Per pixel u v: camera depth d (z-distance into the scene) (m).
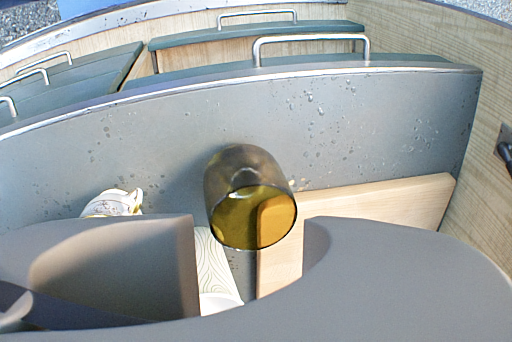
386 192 0.381
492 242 0.363
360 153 0.365
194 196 0.353
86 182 0.313
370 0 0.555
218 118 0.305
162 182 0.334
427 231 0.051
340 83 0.308
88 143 0.288
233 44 0.653
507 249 0.329
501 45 0.276
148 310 0.065
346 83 0.309
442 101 0.343
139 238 0.063
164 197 0.345
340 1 0.644
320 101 0.316
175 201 0.351
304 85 0.302
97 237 0.050
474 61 0.338
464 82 0.332
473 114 0.366
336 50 0.702
